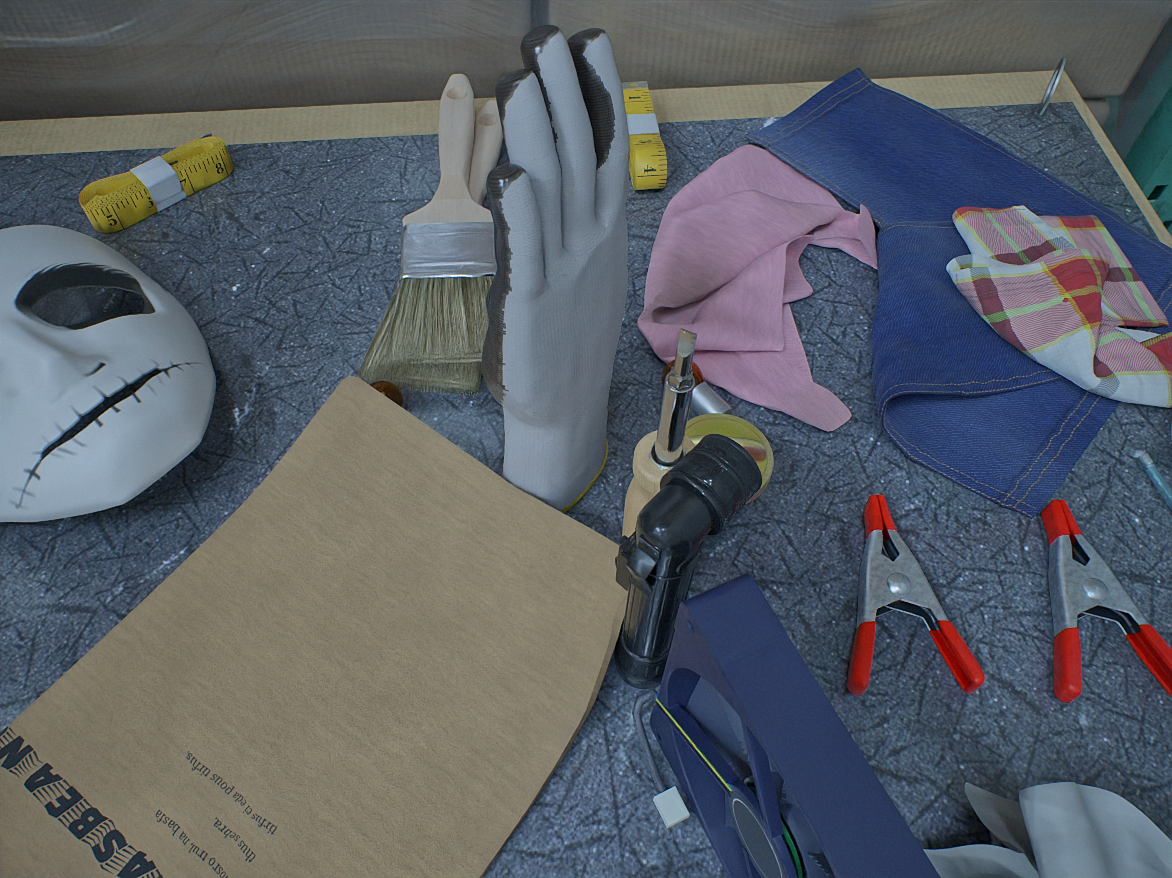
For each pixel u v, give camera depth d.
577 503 0.485
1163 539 0.480
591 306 0.383
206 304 0.557
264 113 0.662
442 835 0.389
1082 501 0.491
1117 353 0.520
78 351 0.459
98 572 0.458
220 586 0.451
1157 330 0.555
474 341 0.509
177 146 0.641
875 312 0.545
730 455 0.325
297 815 0.393
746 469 0.325
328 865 0.381
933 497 0.491
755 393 0.519
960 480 0.494
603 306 0.394
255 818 0.392
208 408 0.474
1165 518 0.487
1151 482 0.499
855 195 0.612
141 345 0.474
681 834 0.395
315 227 0.595
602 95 0.333
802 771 0.275
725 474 0.321
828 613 0.453
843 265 0.585
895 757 0.415
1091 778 0.412
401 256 0.547
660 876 0.386
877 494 0.491
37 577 0.456
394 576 0.453
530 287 0.338
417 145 0.642
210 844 0.386
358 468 0.477
